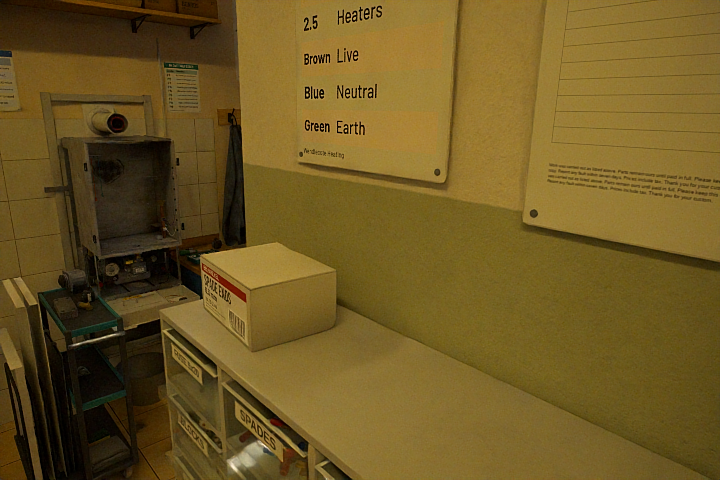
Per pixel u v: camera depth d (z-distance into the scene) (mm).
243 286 420
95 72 2574
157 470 2307
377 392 369
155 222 2808
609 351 326
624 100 288
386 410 347
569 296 341
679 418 300
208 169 3098
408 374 395
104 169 2571
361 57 446
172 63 2821
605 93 295
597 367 334
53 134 2483
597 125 302
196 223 3119
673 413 302
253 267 465
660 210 283
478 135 374
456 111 386
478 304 400
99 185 2571
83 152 2221
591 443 316
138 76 2718
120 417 2695
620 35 284
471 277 401
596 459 302
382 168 449
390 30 415
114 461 2177
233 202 3119
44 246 2578
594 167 307
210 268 481
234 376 396
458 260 408
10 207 2443
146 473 2287
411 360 417
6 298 2512
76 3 2239
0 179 2393
